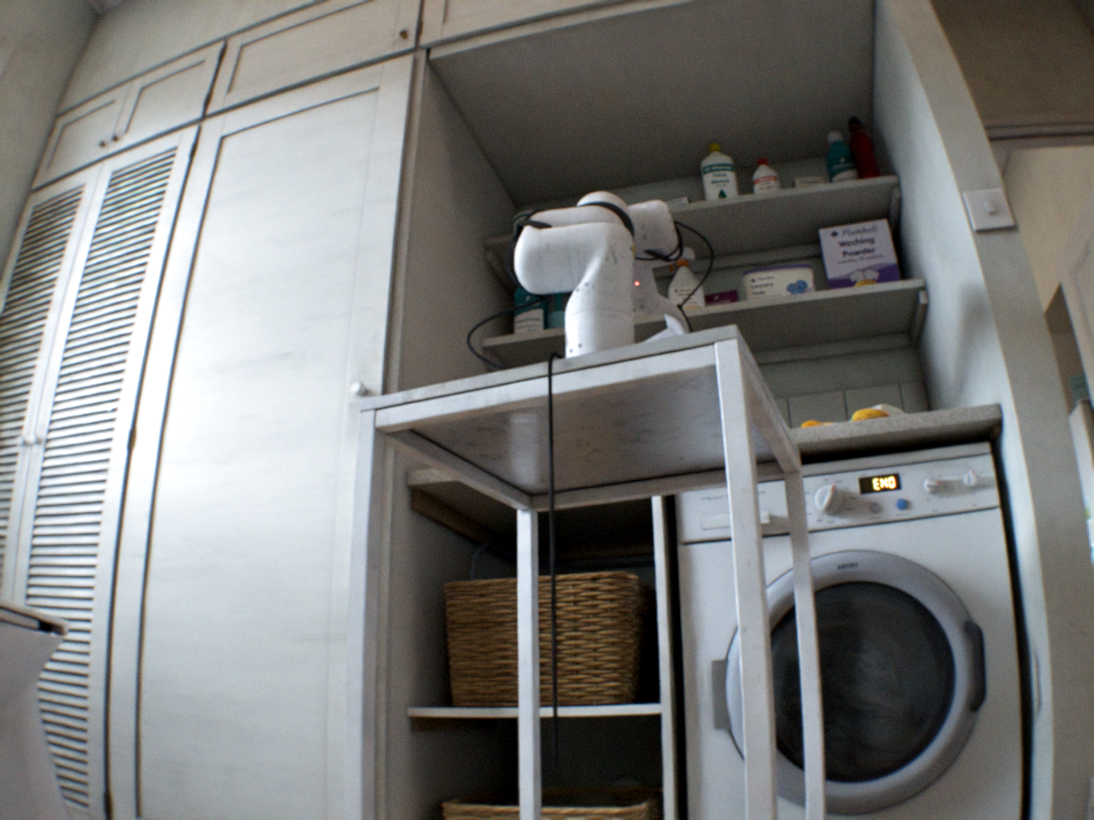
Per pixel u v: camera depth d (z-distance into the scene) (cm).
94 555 170.1
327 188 186.1
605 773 190.8
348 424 159.5
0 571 177.7
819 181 215.4
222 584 156.2
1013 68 225.4
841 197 201.5
